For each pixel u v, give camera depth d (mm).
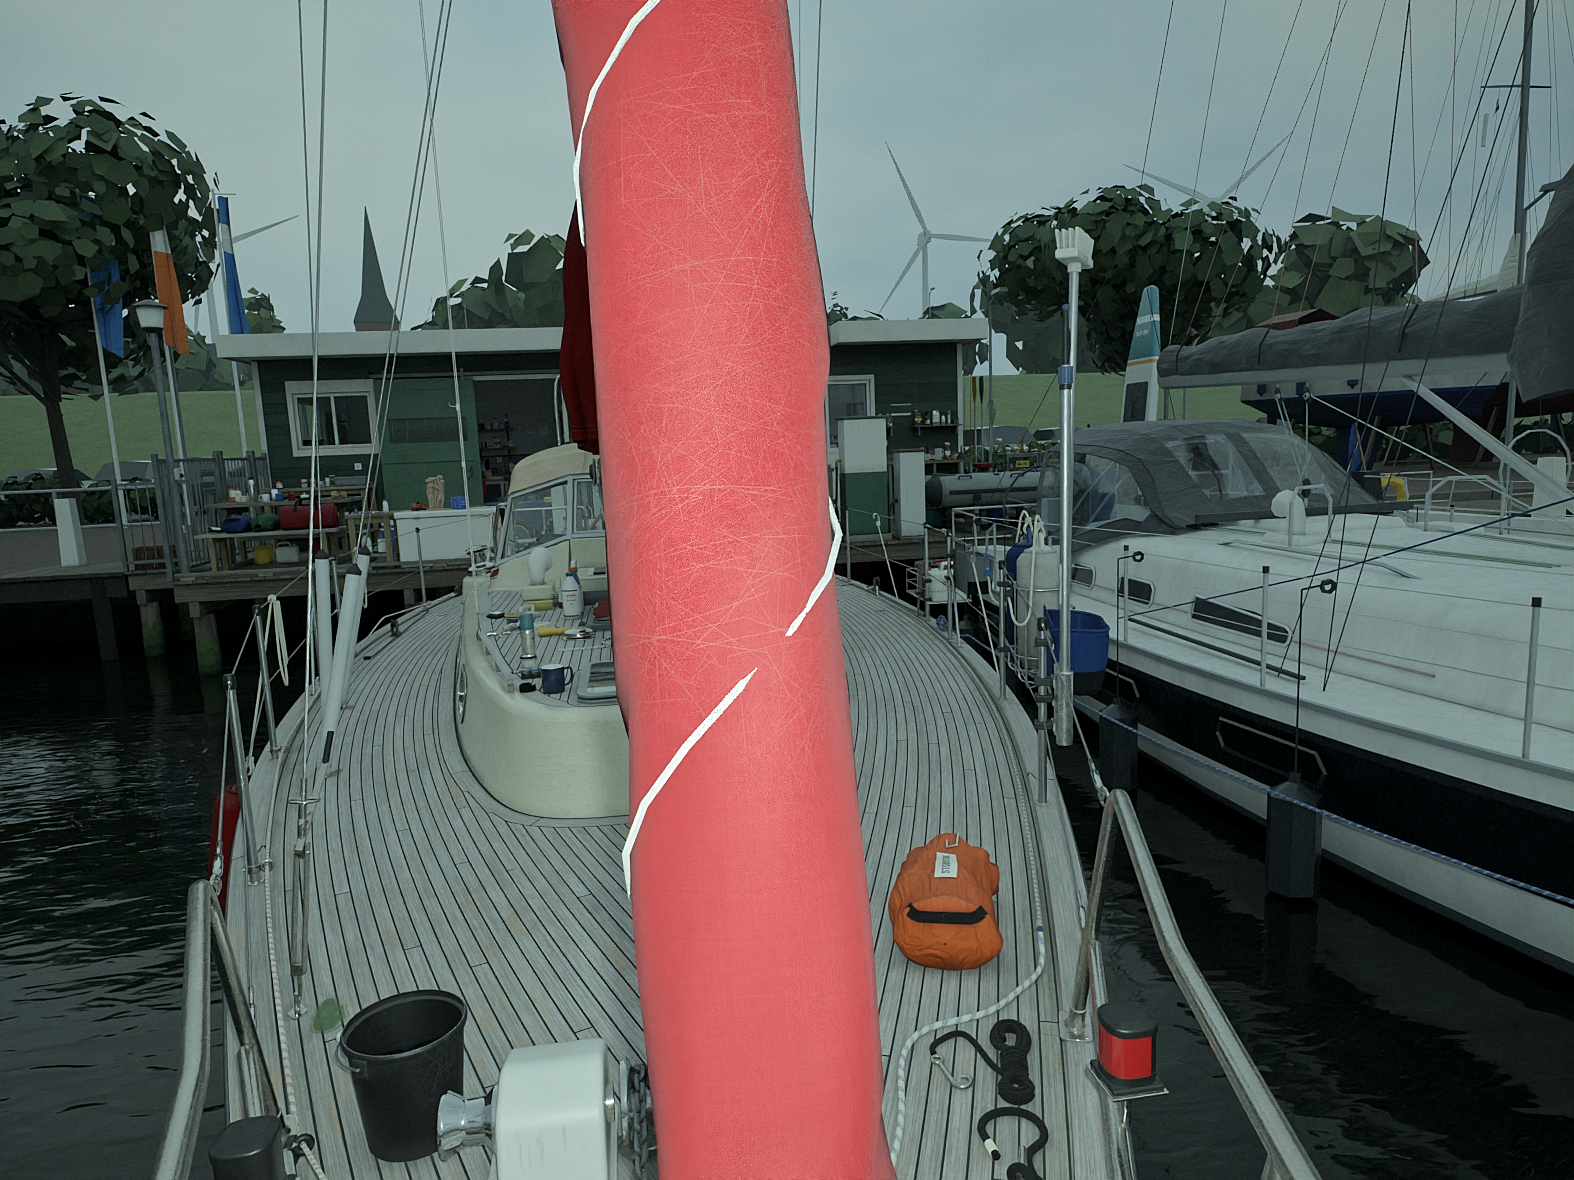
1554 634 4175
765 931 523
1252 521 7117
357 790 3543
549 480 6360
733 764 531
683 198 566
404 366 13405
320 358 13230
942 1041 1918
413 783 3594
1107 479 12914
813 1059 523
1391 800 4301
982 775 3434
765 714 534
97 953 4606
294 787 3604
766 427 558
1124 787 6113
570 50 618
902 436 14642
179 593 10455
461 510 10793
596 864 2823
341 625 3696
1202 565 6566
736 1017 521
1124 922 4505
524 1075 1565
